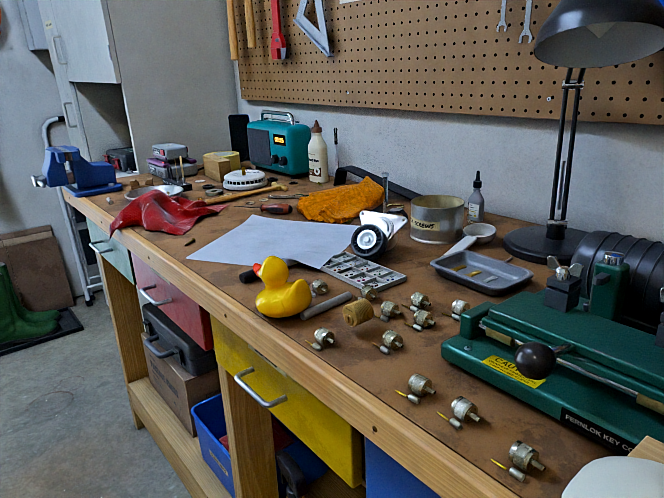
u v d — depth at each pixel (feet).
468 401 1.591
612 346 1.506
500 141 3.457
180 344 4.749
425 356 1.949
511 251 2.880
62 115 8.664
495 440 1.517
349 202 3.720
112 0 5.079
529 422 1.584
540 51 2.072
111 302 5.440
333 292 2.516
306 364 1.954
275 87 5.315
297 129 4.808
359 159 4.653
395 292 2.487
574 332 1.587
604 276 1.754
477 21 3.294
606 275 1.761
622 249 1.866
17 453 5.776
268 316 2.245
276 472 3.676
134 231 3.594
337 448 2.143
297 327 2.201
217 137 6.124
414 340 2.061
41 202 8.802
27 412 6.452
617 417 1.449
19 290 8.726
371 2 3.970
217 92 5.982
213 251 3.129
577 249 1.971
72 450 5.773
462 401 1.591
